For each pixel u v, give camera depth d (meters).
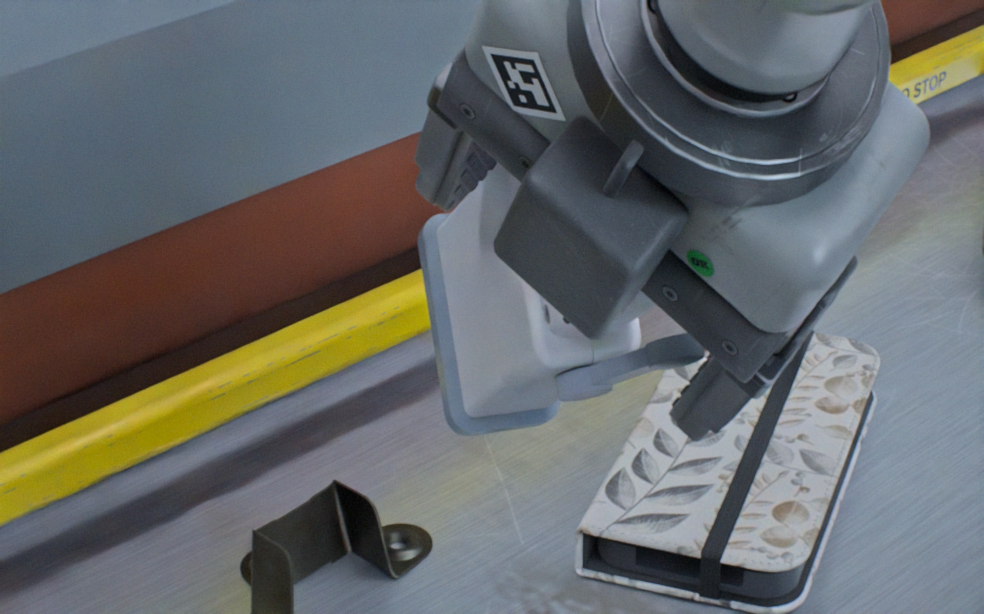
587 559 0.660
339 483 0.652
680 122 0.371
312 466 0.721
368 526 0.652
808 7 0.327
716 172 0.370
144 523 0.689
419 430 0.742
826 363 0.739
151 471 0.719
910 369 0.773
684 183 0.376
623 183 0.384
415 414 0.752
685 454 0.685
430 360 0.788
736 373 0.425
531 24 0.389
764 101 0.376
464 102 0.425
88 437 0.642
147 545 0.677
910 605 0.637
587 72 0.378
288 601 0.623
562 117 0.401
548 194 0.386
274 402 0.762
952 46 0.942
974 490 0.696
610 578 0.652
